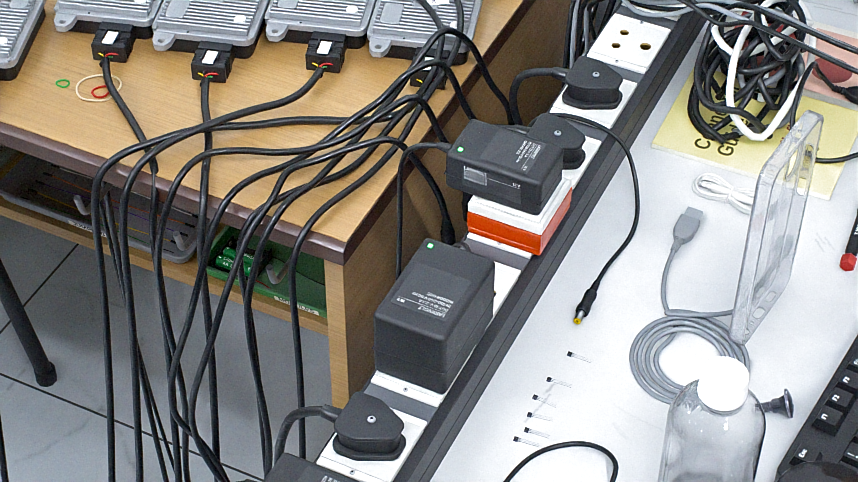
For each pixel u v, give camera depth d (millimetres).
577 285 1311
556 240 1289
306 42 1540
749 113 1384
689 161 1407
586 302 1286
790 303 1298
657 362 1253
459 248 1194
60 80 1506
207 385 2246
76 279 2378
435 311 1151
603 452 1194
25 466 2154
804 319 1287
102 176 1430
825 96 1456
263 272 2149
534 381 1245
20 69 1517
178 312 2335
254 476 2144
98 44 1514
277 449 1199
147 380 1808
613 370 1252
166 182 1421
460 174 1258
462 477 1185
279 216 1373
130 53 1534
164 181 1421
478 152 1251
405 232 1557
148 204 2233
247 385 2246
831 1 1555
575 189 1323
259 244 1377
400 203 1323
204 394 2236
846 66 1362
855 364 1220
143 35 1543
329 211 1395
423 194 1569
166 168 1430
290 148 1420
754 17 1415
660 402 1231
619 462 1194
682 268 1323
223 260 2140
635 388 1240
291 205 1400
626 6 1480
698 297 1302
